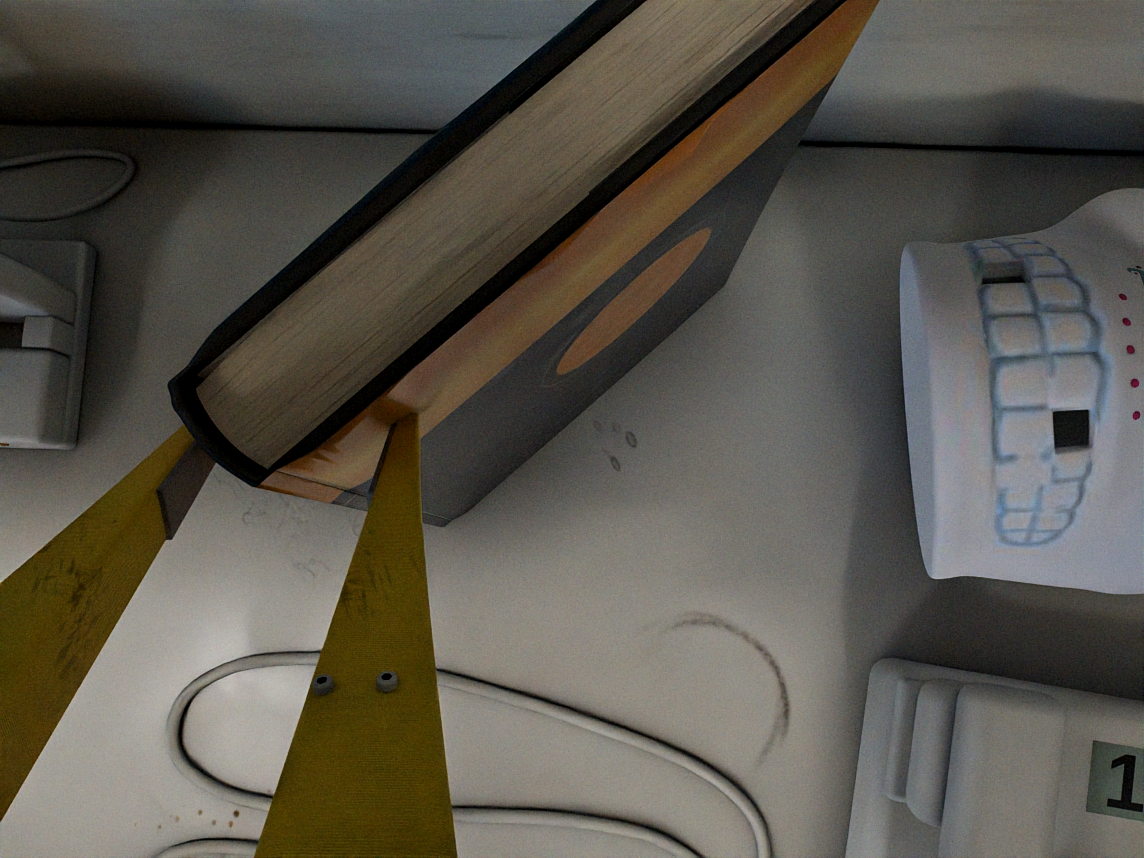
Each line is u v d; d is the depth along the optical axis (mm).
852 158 419
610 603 393
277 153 421
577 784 384
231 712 388
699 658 390
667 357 407
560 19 333
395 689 118
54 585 136
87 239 416
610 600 393
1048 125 399
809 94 223
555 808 382
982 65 353
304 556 397
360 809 101
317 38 351
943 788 319
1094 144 415
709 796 382
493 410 254
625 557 396
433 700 117
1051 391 274
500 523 398
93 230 417
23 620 129
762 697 387
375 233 174
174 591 395
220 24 343
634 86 178
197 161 421
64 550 144
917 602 392
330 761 107
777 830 381
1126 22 322
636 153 173
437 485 289
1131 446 274
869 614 392
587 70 178
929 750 324
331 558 397
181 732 387
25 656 123
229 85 389
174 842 381
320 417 170
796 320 409
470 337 178
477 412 241
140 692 390
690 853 376
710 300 410
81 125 425
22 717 121
